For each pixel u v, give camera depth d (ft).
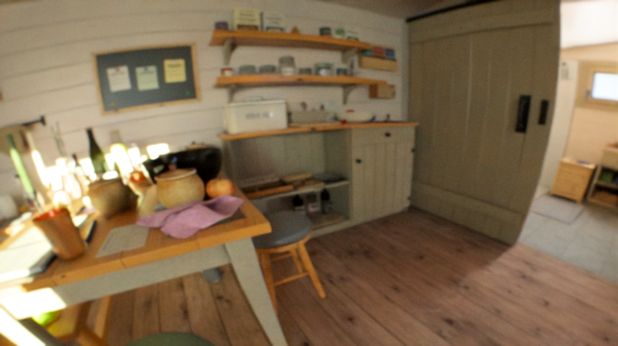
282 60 4.202
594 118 6.815
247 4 3.584
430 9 4.635
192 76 3.790
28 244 1.236
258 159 5.248
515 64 3.741
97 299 3.489
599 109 6.500
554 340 2.694
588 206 7.240
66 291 1.161
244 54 4.101
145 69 3.238
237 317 3.482
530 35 3.233
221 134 4.258
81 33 2.352
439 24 4.542
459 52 4.533
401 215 6.985
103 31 2.548
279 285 4.260
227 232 1.547
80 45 2.448
